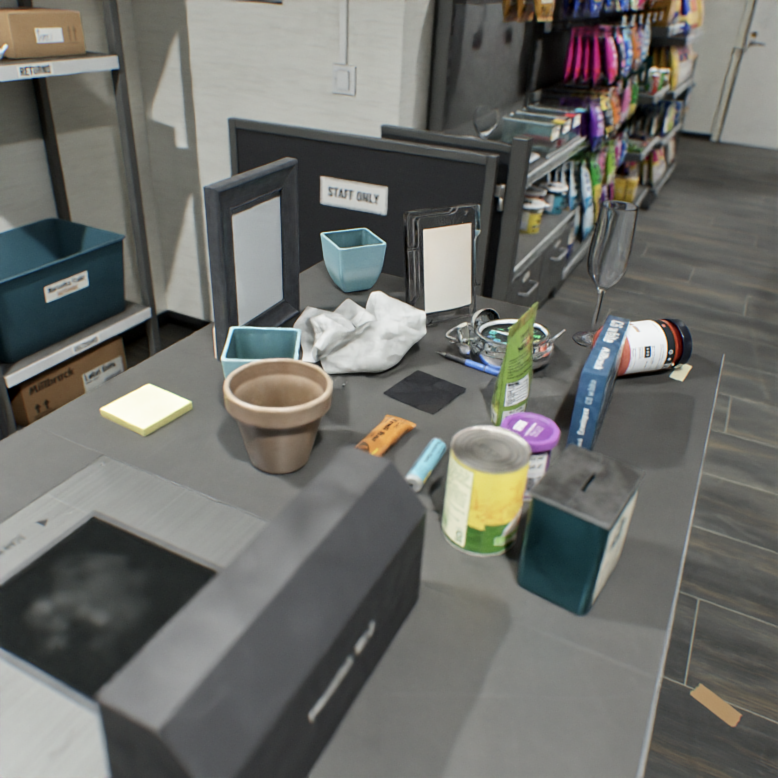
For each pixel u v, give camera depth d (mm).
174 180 2795
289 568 468
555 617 628
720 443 2553
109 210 2687
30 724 514
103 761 494
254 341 895
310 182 2372
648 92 4286
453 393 950
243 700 405
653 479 811
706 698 1630
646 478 812
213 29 2430
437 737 523
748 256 4382
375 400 927
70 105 2416
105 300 2324
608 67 3117
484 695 556
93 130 2527
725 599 1899
